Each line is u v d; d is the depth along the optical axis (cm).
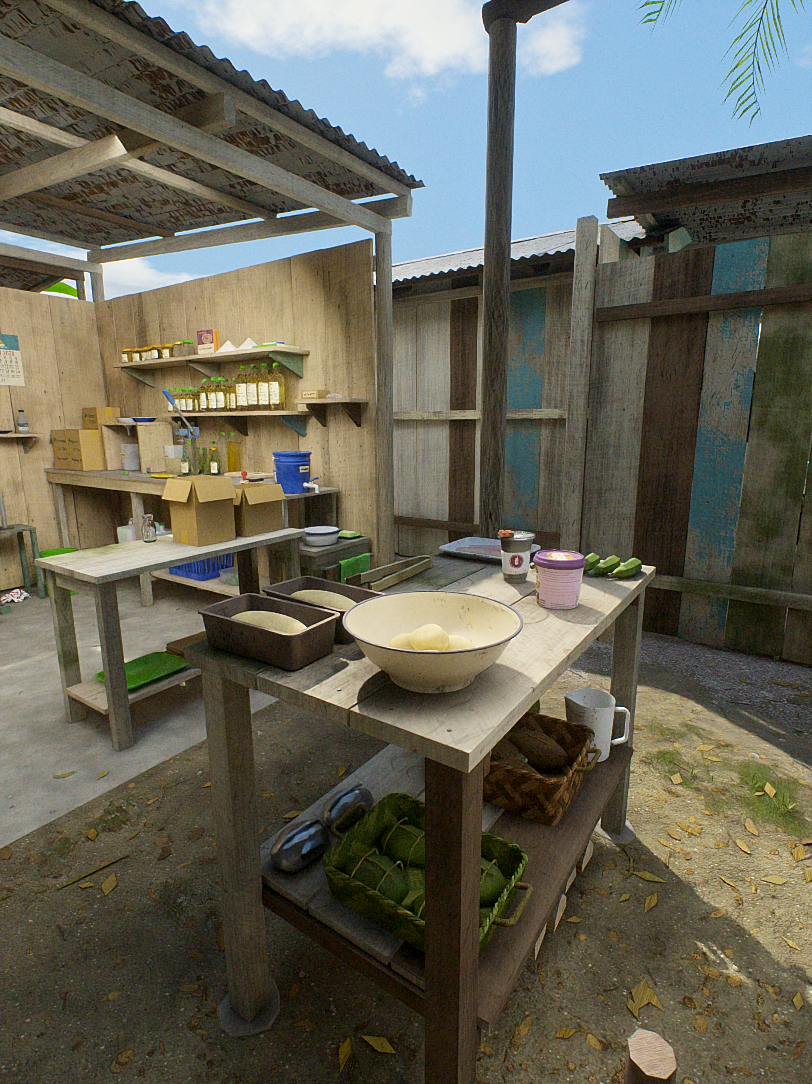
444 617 103.9
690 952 135.3
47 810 186.0
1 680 280.1
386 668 84.3
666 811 183.9
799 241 261.7
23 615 374.5
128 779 201.9
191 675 248.7
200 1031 118.4
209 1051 114.6
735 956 134.2
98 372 464.5
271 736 229.0
